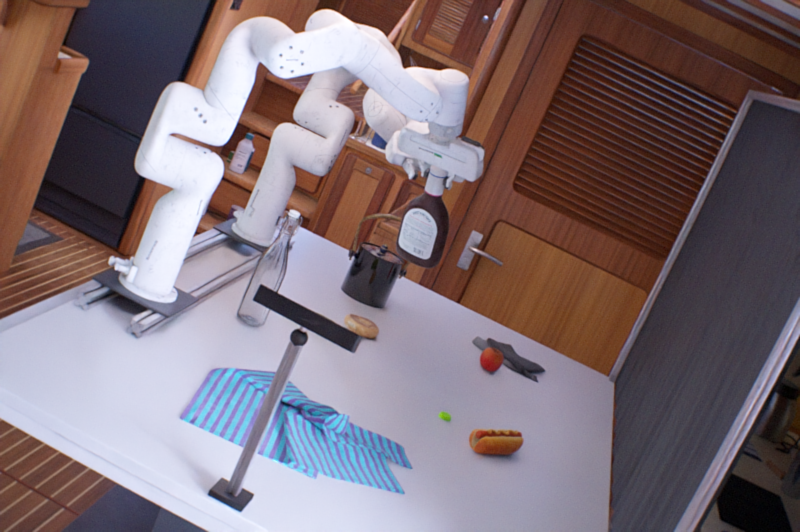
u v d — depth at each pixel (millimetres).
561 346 4048
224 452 2001
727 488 2975
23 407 1854
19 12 4240
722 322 2289
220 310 2650
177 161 2348
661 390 2652
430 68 6034
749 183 2743
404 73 2439
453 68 6013
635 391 3044
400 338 3034
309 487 2017
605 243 3954
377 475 2179
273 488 1955
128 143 5524
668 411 2414
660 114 3871
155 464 1853
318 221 5671
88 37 5477
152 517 3082
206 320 2553
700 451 1945
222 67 2314
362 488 2105
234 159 6097
